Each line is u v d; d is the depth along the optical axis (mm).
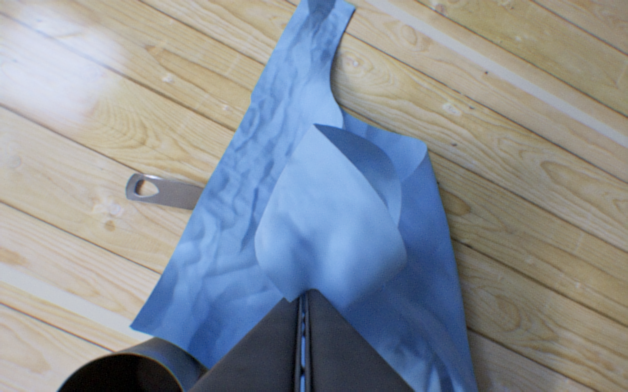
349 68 372
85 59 334
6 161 313
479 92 391
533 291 370
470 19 401
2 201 309
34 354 298
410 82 380
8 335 297
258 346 88
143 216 324
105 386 259
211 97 347
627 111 416
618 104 415
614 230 393
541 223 382
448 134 379
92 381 242
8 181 312
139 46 343
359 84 371
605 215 394
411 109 376
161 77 342
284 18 368
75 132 325
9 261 304
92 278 312
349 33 377
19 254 306
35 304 303
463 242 366
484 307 360
